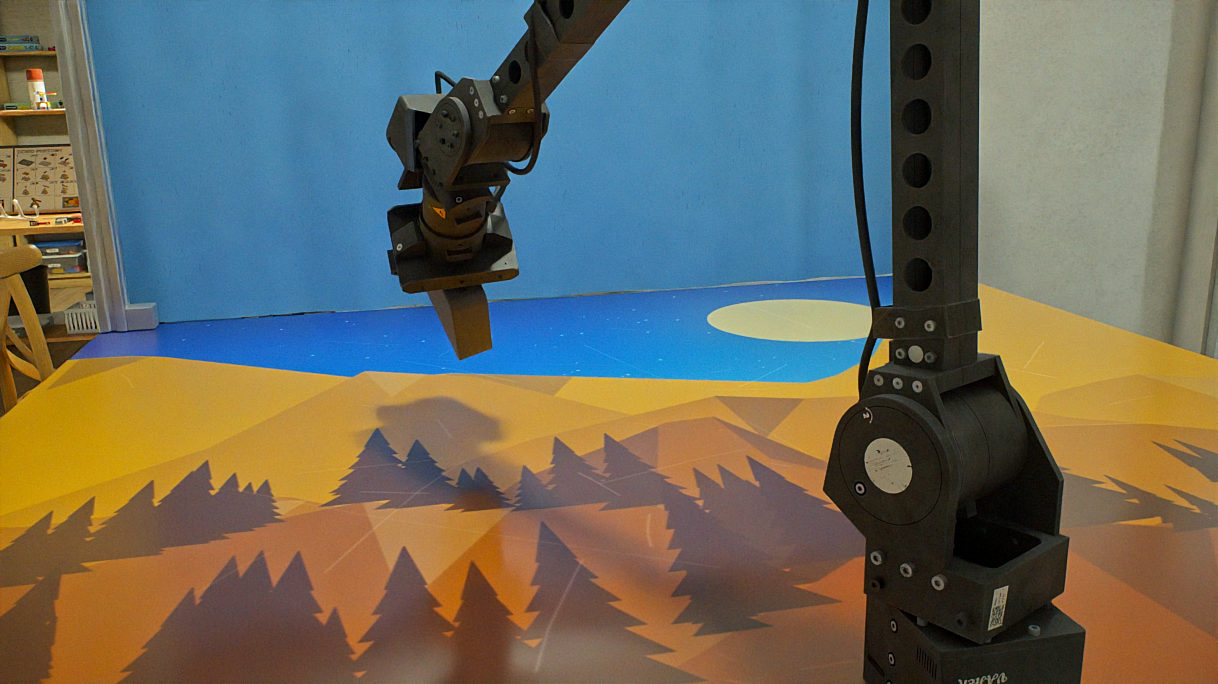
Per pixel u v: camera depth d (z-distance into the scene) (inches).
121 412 45.96
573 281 69.01
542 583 29.12
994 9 94.83
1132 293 105.40
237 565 30.73
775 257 71.64
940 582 20.50
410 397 47.06
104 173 59.52
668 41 66.14
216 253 63.64
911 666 21.62
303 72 62.09
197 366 53.42
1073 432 40.20
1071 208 101.55
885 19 68.81
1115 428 40.53
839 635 25.99
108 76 60.10
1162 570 28.92
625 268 69.69
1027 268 102.21
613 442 40.44
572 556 30.74
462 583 29.24
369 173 64.33
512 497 35.28
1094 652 24.93
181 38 60.33
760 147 69.57
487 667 24.97
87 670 25.30
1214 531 31.28
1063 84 98.09
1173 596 27.48
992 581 20.02
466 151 32.50
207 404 46.81
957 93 20.11
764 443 39.88
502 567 30.15
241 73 61.55
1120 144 100.90
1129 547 30.37
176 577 30.07
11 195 174.17
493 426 42.73
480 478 37.07
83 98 58.20
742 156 69.56
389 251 38.87
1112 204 102.37
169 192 62.28
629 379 49.01
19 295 95.48
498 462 38.61
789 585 28.63
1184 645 25.13
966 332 21.11
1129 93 99.74
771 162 69.84
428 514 34.05
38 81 177.85
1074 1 96.23
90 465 39.42
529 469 37.82
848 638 25.84
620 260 69.48
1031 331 56.12
